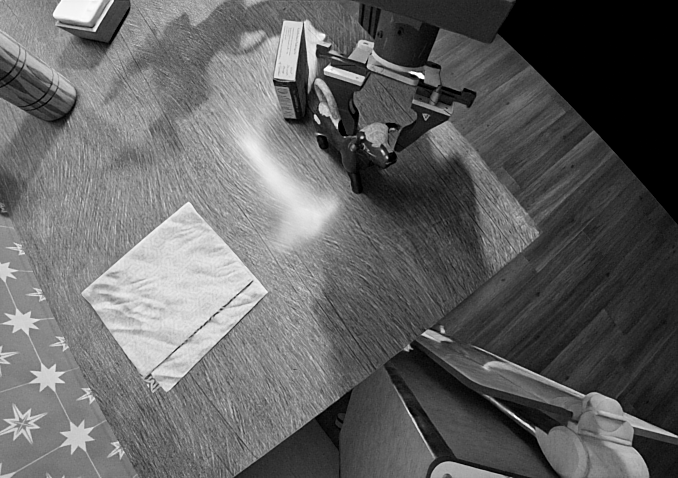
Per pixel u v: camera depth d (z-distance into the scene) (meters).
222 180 0.401
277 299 0.372
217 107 0.422
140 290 0.367
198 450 0.337
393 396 0.516
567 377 1.101
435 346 0.559
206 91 0.427
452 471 0.265
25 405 0.270
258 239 0.386
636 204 1.241
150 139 0.412
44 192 0.396
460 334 1.130
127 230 0.386
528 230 0.392
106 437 0.326
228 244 0.384
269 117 0.420
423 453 0.329
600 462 0.252
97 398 0.345
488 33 0.146
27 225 0.386
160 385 0.348
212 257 0.376
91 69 0.435
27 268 0.369
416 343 0.548
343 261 0.382
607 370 1.106
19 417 0.258
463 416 0.448
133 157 0.407
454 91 0.244
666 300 1.160
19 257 0.367
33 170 0.402
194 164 0.405
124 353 0.356
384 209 0.395
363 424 0.677
